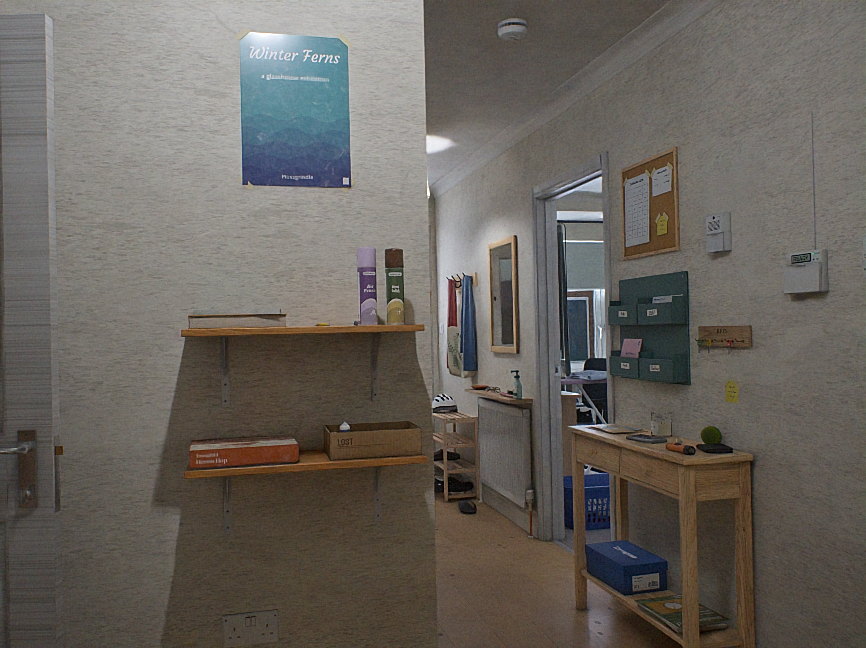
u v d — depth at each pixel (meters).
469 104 4.222
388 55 2.202
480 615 3.343
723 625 2.681
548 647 2.994
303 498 2.125
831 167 2.261
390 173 2.198
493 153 5.188
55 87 1.989
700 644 2.572
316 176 2.145
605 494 4.686
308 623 2.123
